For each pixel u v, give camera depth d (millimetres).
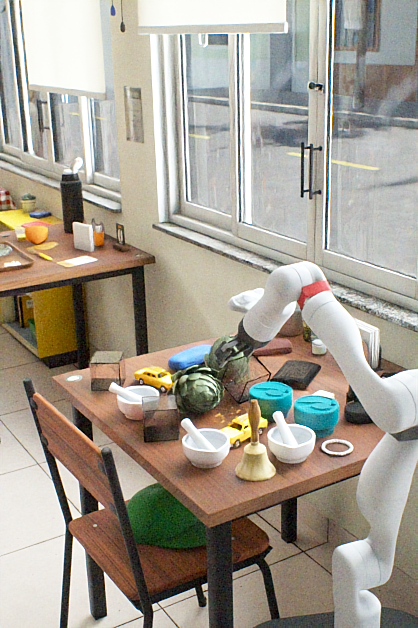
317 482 1715
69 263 3294
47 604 2520
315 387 2120
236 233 2995
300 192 2559
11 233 3816
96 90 3563
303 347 2381
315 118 2489
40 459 3369
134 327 3816
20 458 3381
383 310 2294
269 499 1658
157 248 3457
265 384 1994
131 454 1858
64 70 3818
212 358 2115
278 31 2405
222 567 1692
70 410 3791
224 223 3117
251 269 2870
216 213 3153
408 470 1501
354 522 2642
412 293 2280
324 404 1879
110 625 2424
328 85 2420
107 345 4143
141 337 3485
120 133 3545
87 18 3499
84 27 3542
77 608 2499
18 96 4703
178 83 3206
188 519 2024
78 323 4093
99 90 3537
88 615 2468
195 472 1736
